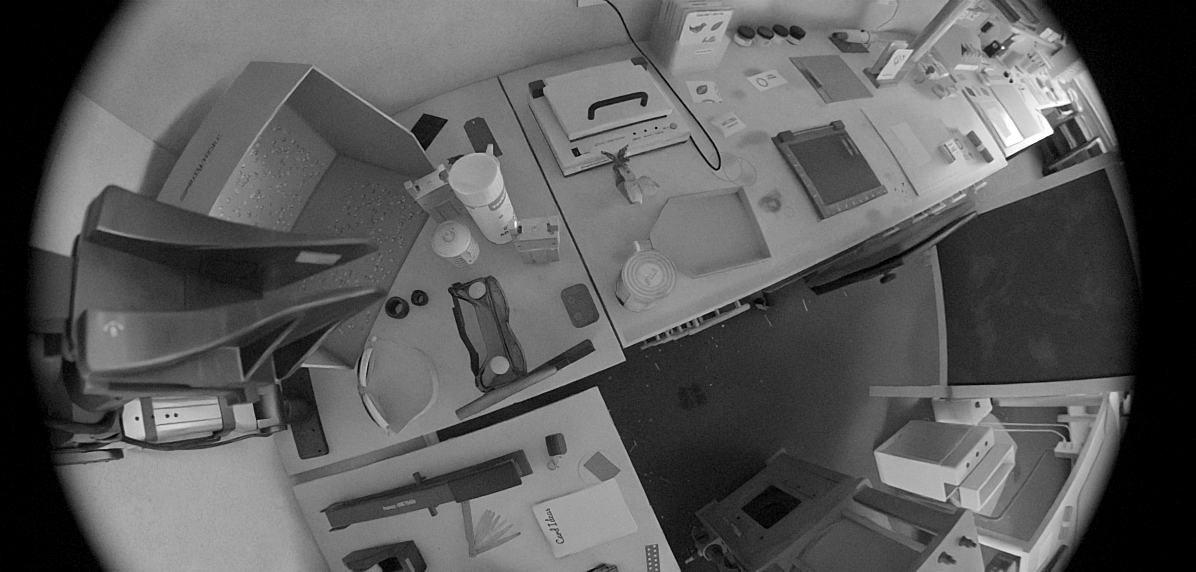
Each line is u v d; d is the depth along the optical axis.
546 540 0.497
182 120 0.361
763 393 1.292
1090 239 0.426
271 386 0.418
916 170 0.663
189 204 0.289
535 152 0.635
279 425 0.418
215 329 0.088
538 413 0.541
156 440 0.226
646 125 0.601
